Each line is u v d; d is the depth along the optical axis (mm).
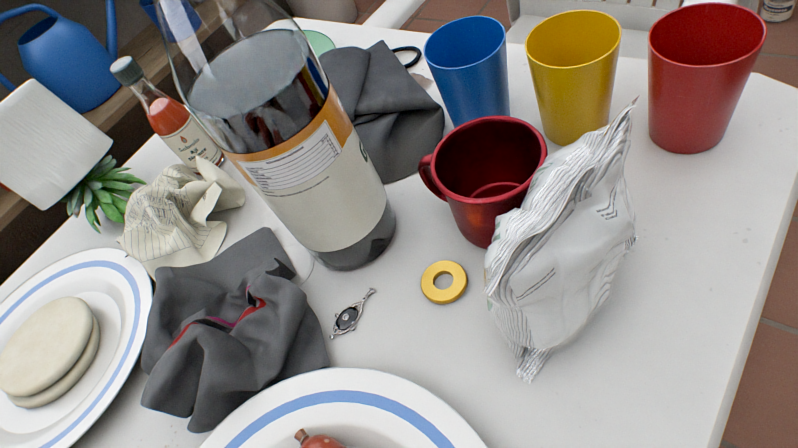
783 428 873
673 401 319
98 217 627
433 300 408
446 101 472
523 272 266
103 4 1693
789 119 411
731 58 391
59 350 473
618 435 317
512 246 267
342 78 582
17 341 500
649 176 420
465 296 407
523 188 354
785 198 373
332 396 373
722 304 343
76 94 1435
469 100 453
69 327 488
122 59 508
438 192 456
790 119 410
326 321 434
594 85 398
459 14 1918
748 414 900
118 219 577
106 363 476
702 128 391
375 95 570
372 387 366
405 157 519
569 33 435
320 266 472
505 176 455
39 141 513
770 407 896
